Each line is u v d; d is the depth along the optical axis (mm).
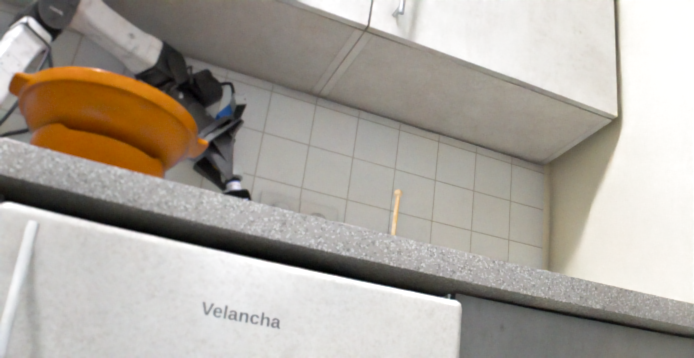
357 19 1407
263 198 1485
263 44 1466
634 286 1555
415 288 1015
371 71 1556
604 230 1694
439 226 1707
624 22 1841
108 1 1329
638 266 1561
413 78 1579
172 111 906
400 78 1579
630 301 1129
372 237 930
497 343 1023
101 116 853
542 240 1856
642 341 1168
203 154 1453
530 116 1717
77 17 1182
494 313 1037
